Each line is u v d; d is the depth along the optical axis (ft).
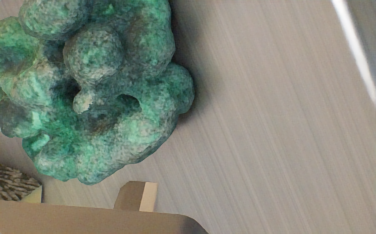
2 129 1.146
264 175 1.144
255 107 1.110
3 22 1.114
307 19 1.021
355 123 1.038
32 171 1.401
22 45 1.116
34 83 1.078
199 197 1.222
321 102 1.053
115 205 0.613
